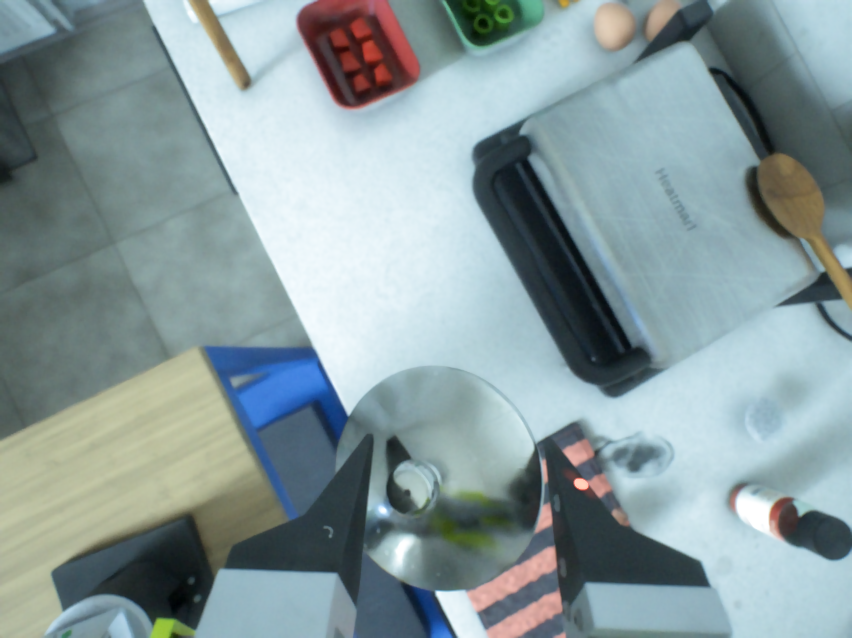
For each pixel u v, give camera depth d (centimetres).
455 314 49.5
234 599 12.8
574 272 46.0
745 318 39.7
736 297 39.5
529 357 49.9
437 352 49.1
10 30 119.0
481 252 50.3
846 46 42.8
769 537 50.6
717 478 50.6
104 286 132.7
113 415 47.4
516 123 47.1
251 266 136.6
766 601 50.1
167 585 43.6
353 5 48.6
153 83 138.1
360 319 48.7
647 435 50.3
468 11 50.0
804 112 48.9
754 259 39.9
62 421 46.9
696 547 49.8
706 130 40.4
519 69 52.2
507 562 18.2
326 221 49.1
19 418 128.3
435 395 19.6
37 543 45.9
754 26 49.6
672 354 38.8
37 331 130.4
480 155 46.6
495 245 50.4
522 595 47.6
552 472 17.0
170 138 137.3
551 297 40.2
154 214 135.3
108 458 47.0
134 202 135.1
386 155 50.2
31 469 46.4
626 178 39.5
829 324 52.3
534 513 18.1
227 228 136.8
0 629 45.1
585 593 12.8
